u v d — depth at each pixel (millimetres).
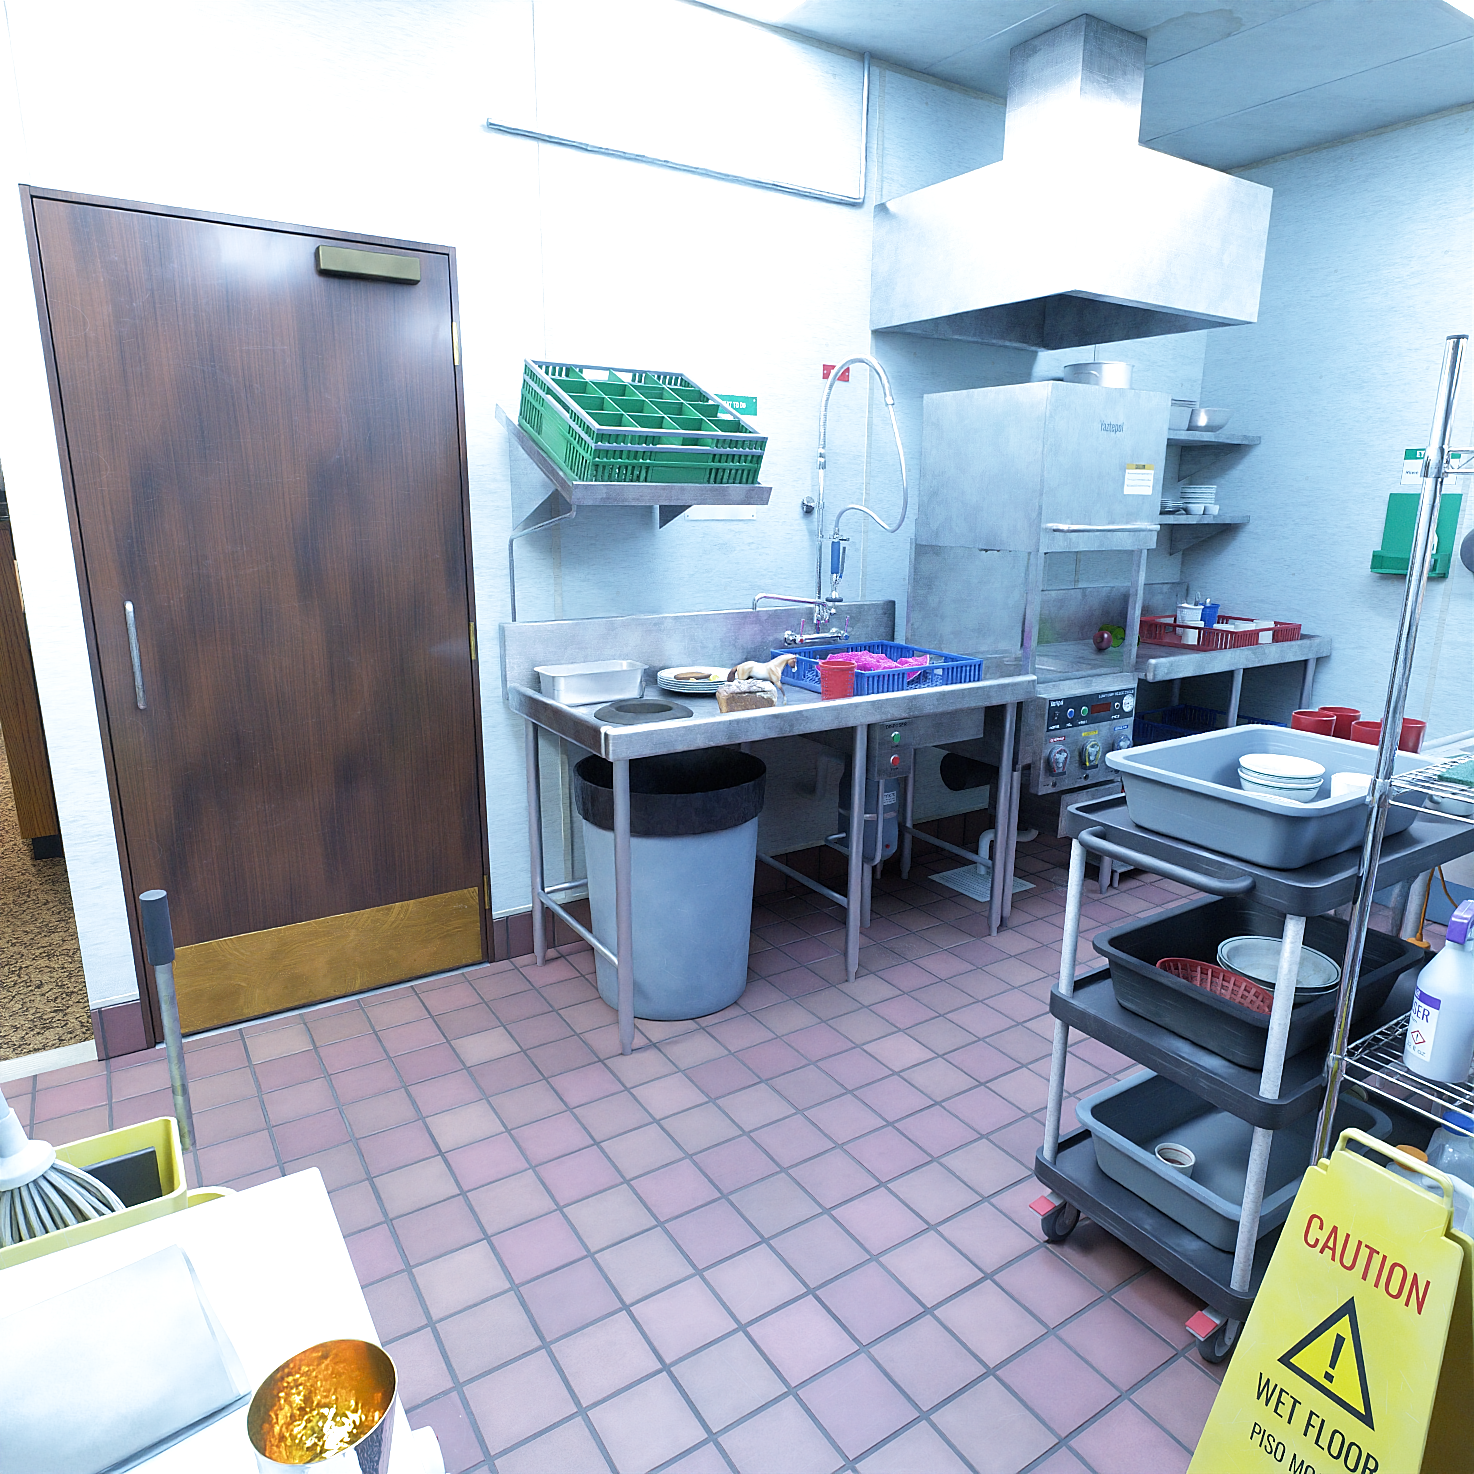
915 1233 2061
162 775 2585
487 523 2916
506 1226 2066
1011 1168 2265
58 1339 755
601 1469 1556
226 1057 2666
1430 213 3767
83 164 2246
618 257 2968
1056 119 3106
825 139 3269
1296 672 4402
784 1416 1649
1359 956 1553
